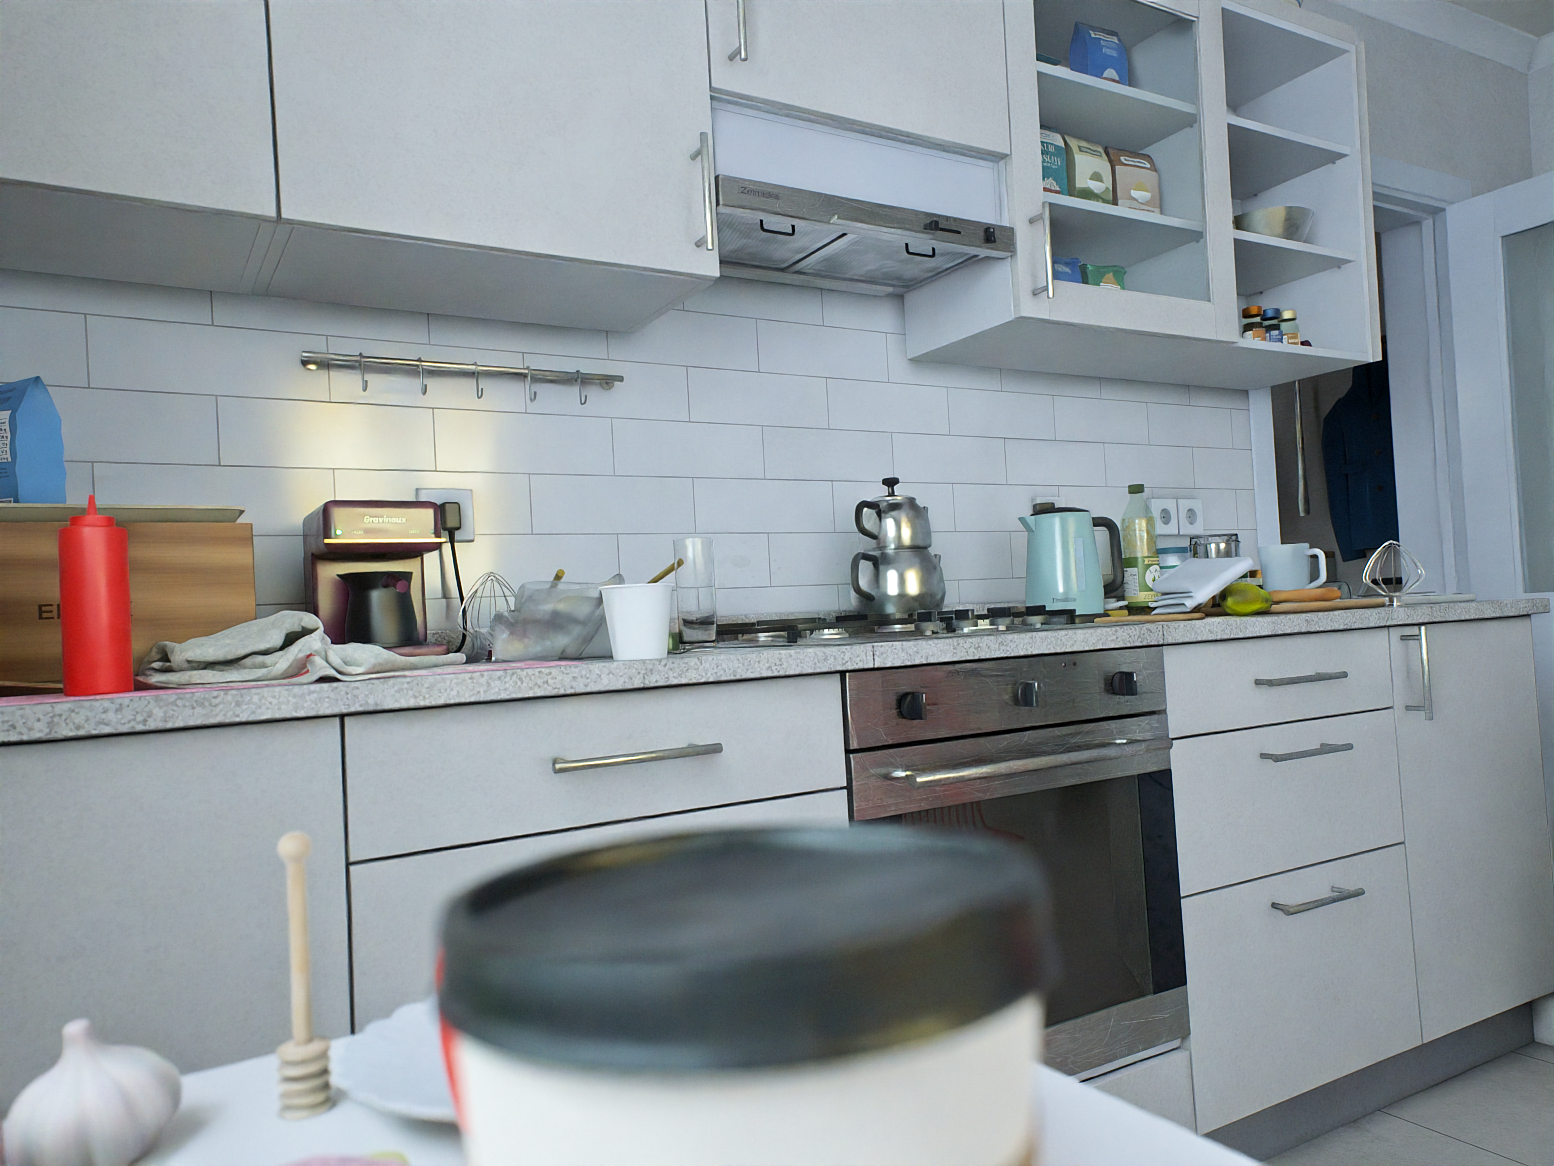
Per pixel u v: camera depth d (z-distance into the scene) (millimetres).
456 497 1728
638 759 1206
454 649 1725
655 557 1918
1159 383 2611
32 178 1211
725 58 1666
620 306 1756
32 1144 397
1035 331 2062
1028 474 2382
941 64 1885
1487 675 2176
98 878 986
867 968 129
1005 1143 145
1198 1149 378
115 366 1521
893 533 1961
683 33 1631
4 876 953
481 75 1471
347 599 1529
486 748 1166
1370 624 1940
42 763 970
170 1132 438
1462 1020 2064
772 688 1349
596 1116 132
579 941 154
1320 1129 1934
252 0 1333
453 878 1142
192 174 1289
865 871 184
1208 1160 371
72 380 1495
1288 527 4288
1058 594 2083
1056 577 2087
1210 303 2223
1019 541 2358
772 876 189
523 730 1187
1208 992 1721
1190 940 1707
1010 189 1965
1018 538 2357
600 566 1865
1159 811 1679
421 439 1723
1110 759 1632
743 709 1327
